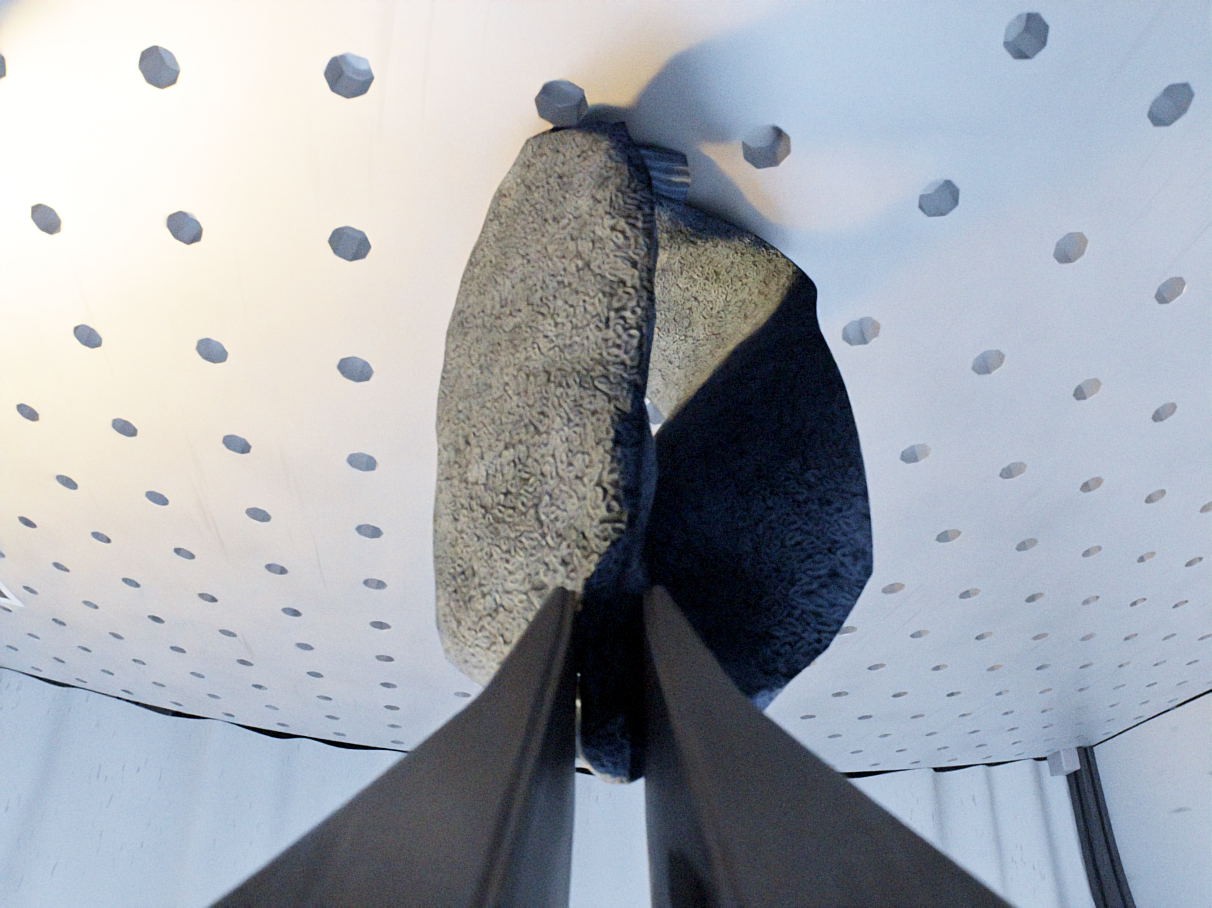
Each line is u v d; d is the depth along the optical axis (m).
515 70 0.151
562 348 0.107
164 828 0.524
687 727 0.057
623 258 0.105
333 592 0.357
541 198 0.130
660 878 0.065
